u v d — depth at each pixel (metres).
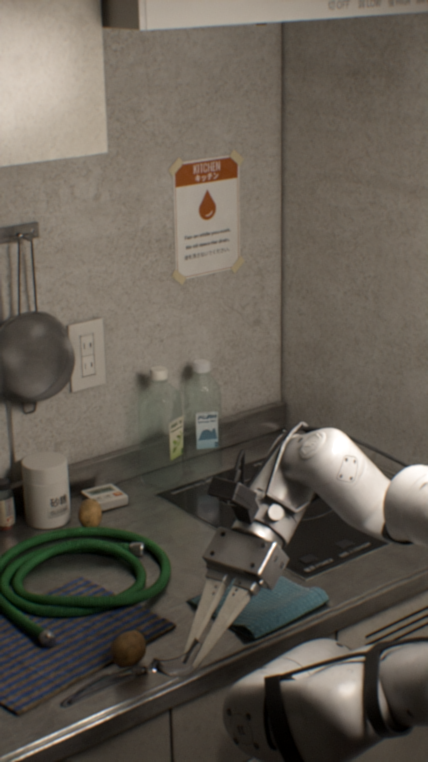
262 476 1.487
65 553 1.900
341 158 2.098
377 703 1.205
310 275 2.232
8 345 1.959
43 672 1.585
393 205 2.024
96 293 2.040
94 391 2.091
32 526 1.993
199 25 1.526
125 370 2.121
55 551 1.877
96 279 2.033
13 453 2.018
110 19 1.518
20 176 1.893
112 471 2.142
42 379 1.916
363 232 2.095
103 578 1.829
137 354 2.129
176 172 2.077
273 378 2.353
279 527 1.454
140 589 1.775
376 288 2.101
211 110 2.091
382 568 1.843
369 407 2.184
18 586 1.776
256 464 2.212
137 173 2.029
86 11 1.502
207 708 1.619
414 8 1.753
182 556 1.890
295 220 2.231
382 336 2.116
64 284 1.996
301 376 2.318
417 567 1.844
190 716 1.602
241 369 2.294
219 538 1.479
